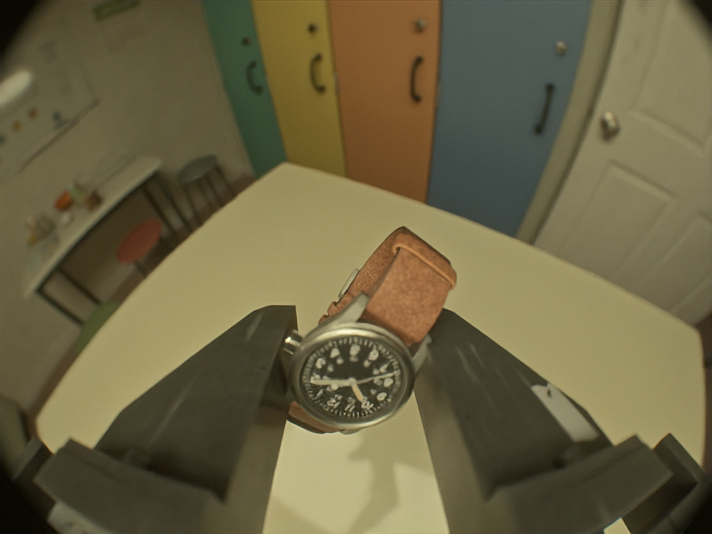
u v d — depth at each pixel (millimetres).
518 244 467
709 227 454
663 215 588
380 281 77
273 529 206
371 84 620
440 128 618
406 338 76
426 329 74
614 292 376
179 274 470
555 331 349
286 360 78
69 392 287
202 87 1472
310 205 572
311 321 395
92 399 289
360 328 69
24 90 454
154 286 453
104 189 894
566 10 266
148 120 1247
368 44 534
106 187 903
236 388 54
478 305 393
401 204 555
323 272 453
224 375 57
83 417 263
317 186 617
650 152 509
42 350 904
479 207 725
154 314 410
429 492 234
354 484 247
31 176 684
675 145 430
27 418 694
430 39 459
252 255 489
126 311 415
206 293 437
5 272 633
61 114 718
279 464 263
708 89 248
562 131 755
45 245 674
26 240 744
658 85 369
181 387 51
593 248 877
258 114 918
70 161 886
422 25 438
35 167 692
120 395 304
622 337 319
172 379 52
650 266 724
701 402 194
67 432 235
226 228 547
